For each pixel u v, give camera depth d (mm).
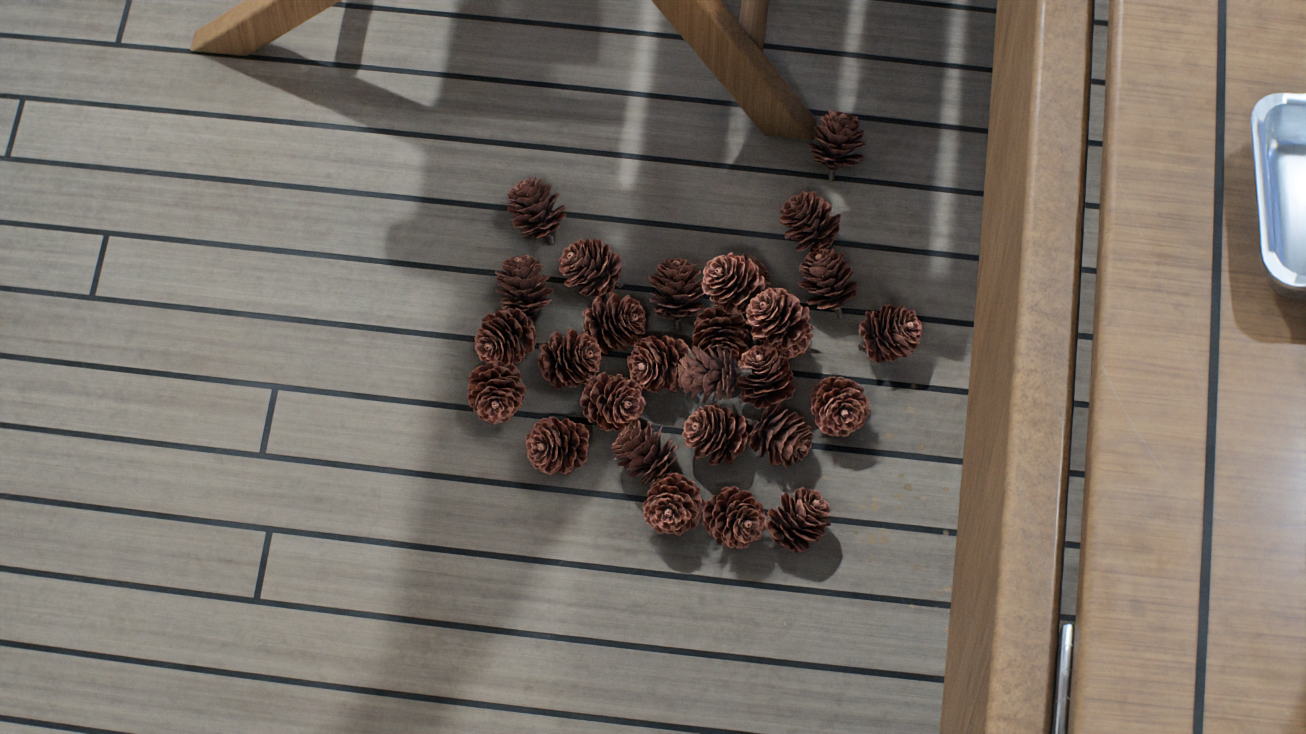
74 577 1927
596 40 2128
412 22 2136
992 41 2128
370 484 1959
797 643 1905
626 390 1950
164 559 1933
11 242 2048
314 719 1879
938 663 1898
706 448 1933
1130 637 1117
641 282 2032
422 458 1969
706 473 1963
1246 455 1154
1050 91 1274
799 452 1951
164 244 2047
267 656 1900
